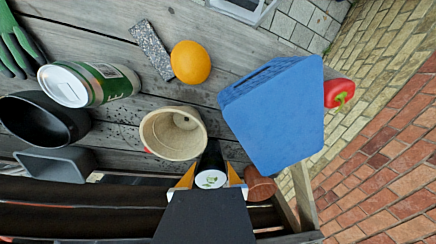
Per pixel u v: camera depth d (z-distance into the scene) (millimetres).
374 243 583
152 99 252
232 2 678
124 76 180
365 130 717
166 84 240
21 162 220
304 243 232
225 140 352
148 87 238
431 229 430
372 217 614
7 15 131
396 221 529
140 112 263
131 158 333
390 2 669
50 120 216
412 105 547
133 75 202
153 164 359
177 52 161
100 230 242
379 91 682
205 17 192
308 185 332
